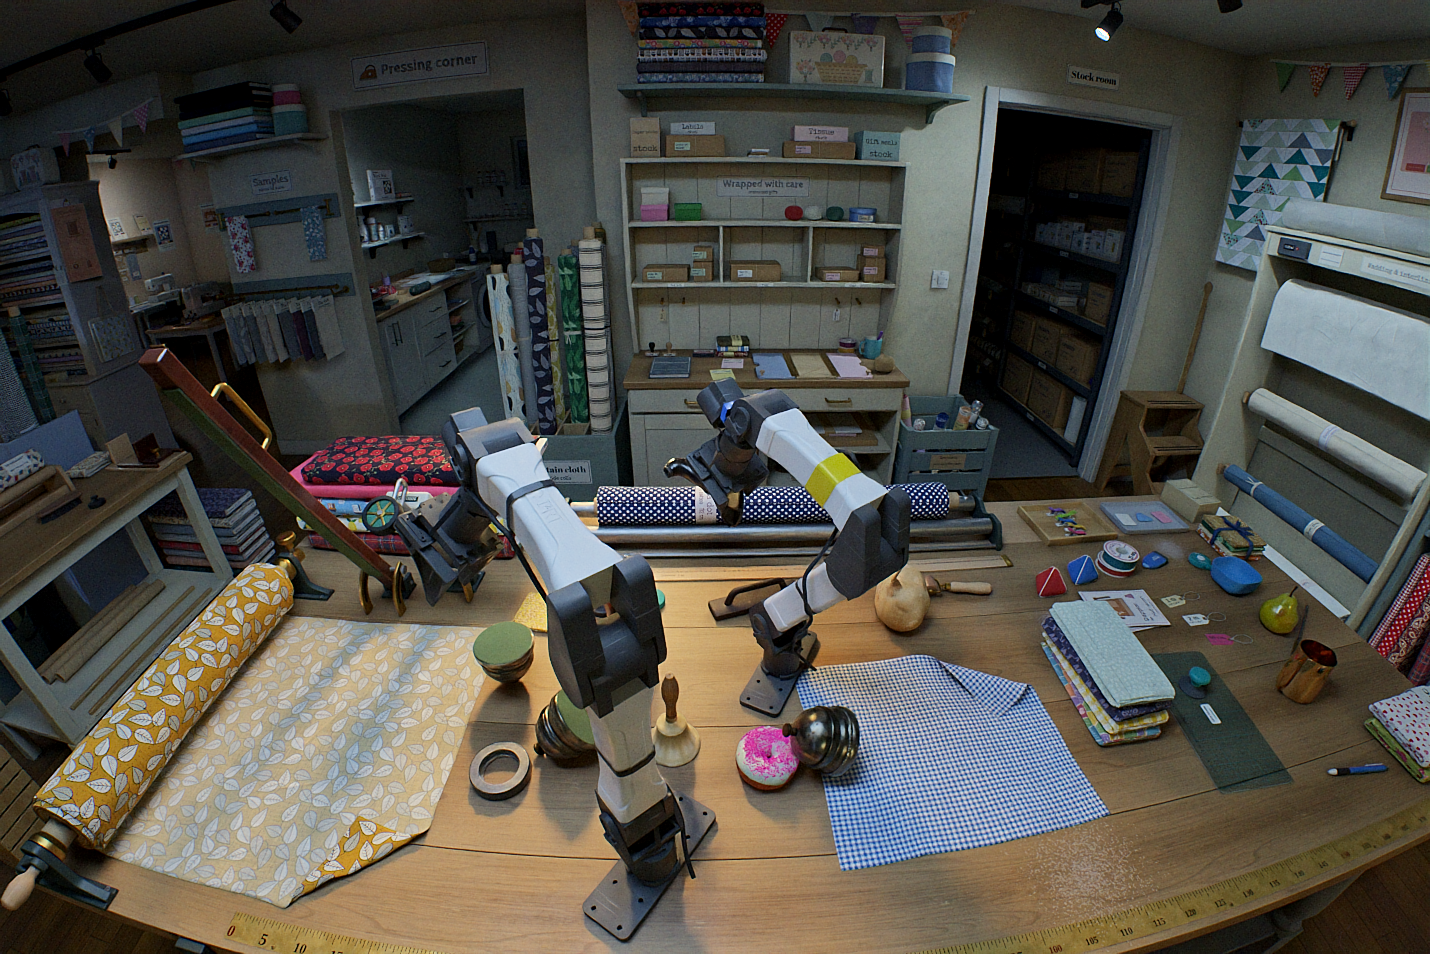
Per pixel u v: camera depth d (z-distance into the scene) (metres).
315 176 2.805
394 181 4.730
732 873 0.629
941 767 0.755
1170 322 2.776
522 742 0.800
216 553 1.974
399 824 0.661
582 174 2.878
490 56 2.601
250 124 2.463
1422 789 0.562
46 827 0.466
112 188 5.023
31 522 1.356
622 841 0.571
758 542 1.278
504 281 2.258
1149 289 2.681
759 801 0.721
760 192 2.414
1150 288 2.679
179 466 1.784
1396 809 0.550
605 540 1.227
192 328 4.124
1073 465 3.362
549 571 0.466
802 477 0.730
